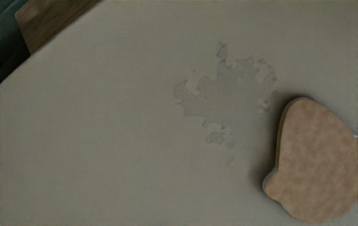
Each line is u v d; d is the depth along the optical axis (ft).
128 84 0.676
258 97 0.618
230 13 0.623
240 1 0.617
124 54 0.675
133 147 0.679
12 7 2.067
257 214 0.625
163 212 0.670
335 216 0.558
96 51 0.690
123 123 0.682
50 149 0.727
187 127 0.651
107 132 0.691
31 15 1.826
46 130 0.728
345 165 0.545
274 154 0.614
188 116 0.650
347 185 0.548
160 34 0.656
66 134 0.715
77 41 0.700
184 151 0.654
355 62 0.568
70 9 1.758
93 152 0.701
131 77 0.674
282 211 0.613
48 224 0.742
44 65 0.723
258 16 0.610
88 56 0.695
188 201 0.657
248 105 0.623
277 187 0.576
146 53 0.664
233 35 0.623
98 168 0.700
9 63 2.866
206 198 0.648
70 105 0.709
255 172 0.624
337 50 0.577
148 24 0.661
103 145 0.694
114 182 0.692
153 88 0.664
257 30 0.612
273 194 0.579
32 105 0.735
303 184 0.566
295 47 0.597
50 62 0.719
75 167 0.713
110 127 0.689
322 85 0.587
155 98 0.664
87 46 0.695
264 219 0.622
